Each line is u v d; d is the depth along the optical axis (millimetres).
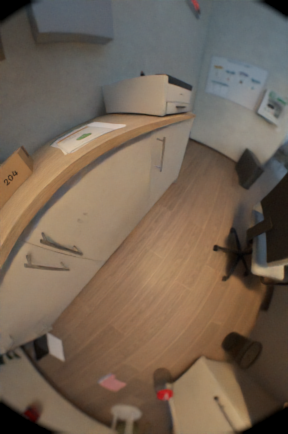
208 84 756
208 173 1343
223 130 1289
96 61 158
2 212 116
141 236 910
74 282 441
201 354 306
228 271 714
